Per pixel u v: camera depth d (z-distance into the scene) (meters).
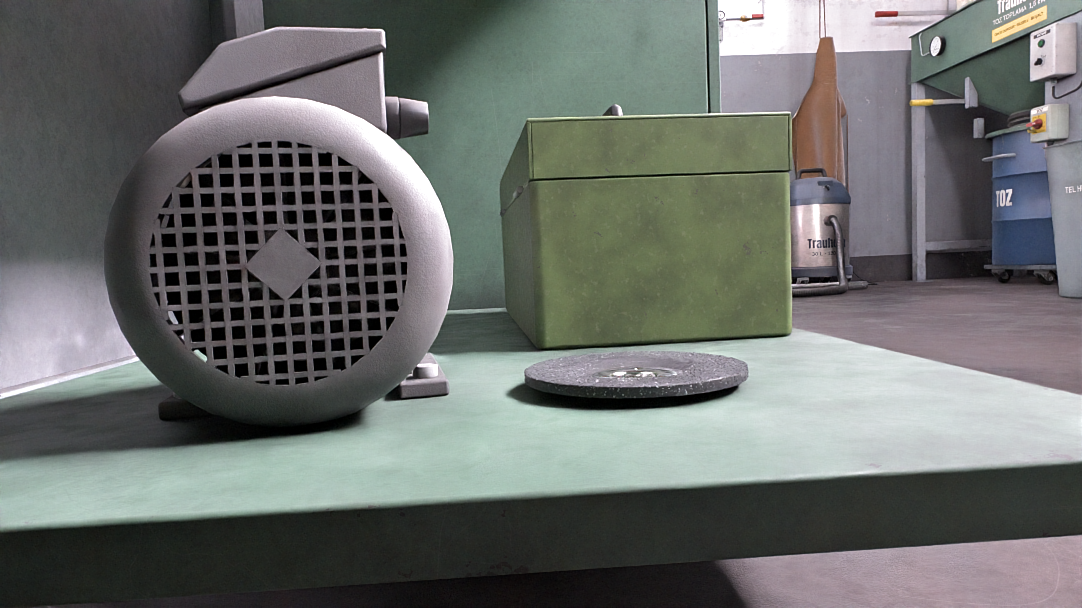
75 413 0.365
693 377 0.330
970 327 1.666
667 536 0.212
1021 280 3.338
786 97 3.667
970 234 3.774
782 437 0.257
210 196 0.333
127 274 0.272
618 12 1.003
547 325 0.522
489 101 1.002
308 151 0.283
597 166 0.518
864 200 3.729
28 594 0.203
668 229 0.527
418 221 0.295
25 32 0.649
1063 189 2.299
